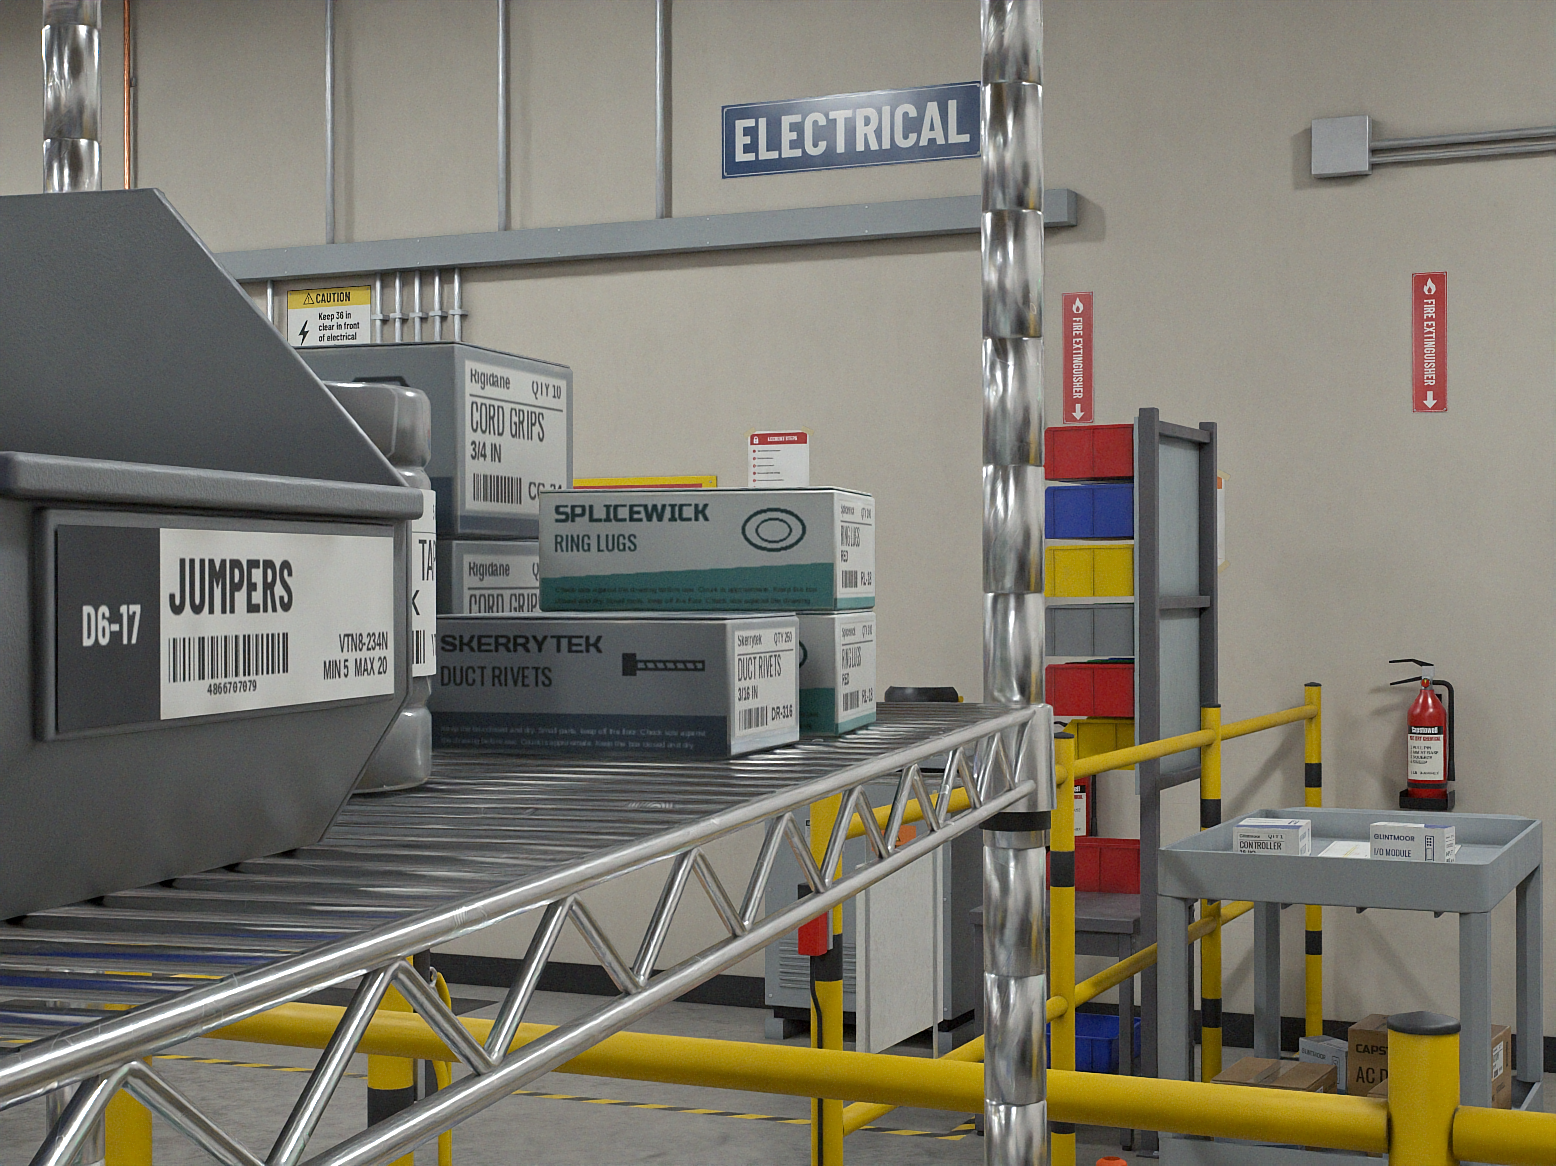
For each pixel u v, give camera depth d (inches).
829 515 29.26
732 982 296.31
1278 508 267.35
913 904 152.61
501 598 31.66
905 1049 268.65
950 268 284.01
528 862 16.61
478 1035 74.68
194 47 331.73
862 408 288.88
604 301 304.06
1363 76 263.26
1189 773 231.90
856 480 289.24
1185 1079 182.44
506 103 310.21
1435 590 260.05
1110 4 275.55
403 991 13.65
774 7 293.80
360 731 16.88
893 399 287.16
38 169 343.69
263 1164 11.85
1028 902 36.34
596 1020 16.64
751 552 29.48
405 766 21.83
